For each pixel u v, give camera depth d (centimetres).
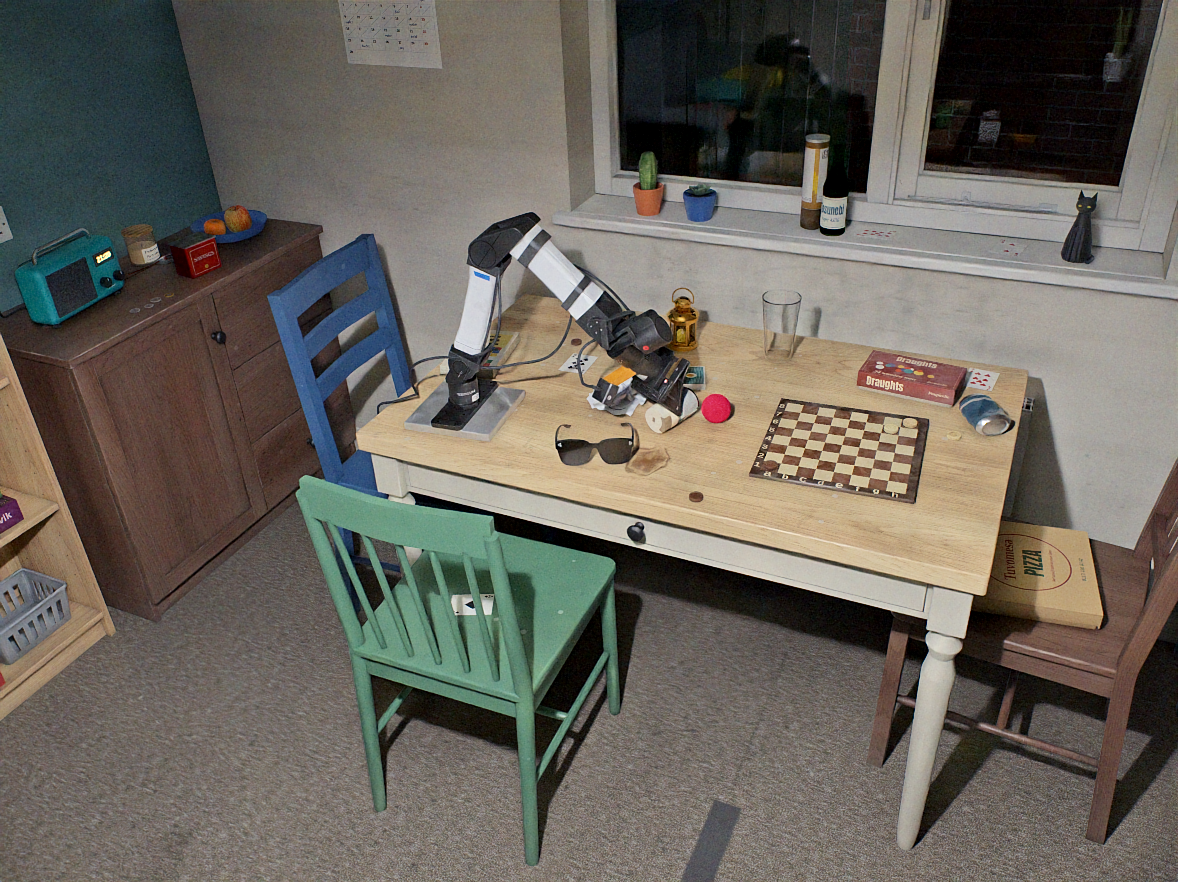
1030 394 237.5
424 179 280.5
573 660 256.3
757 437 200.7
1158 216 220.9
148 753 236.4
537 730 237.1
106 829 218.7
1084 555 205.9
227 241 287.4
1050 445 241.7
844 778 221.6
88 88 268.1
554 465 195.3
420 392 222.8
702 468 192.1
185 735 240.6
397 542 168.9
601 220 258.6
